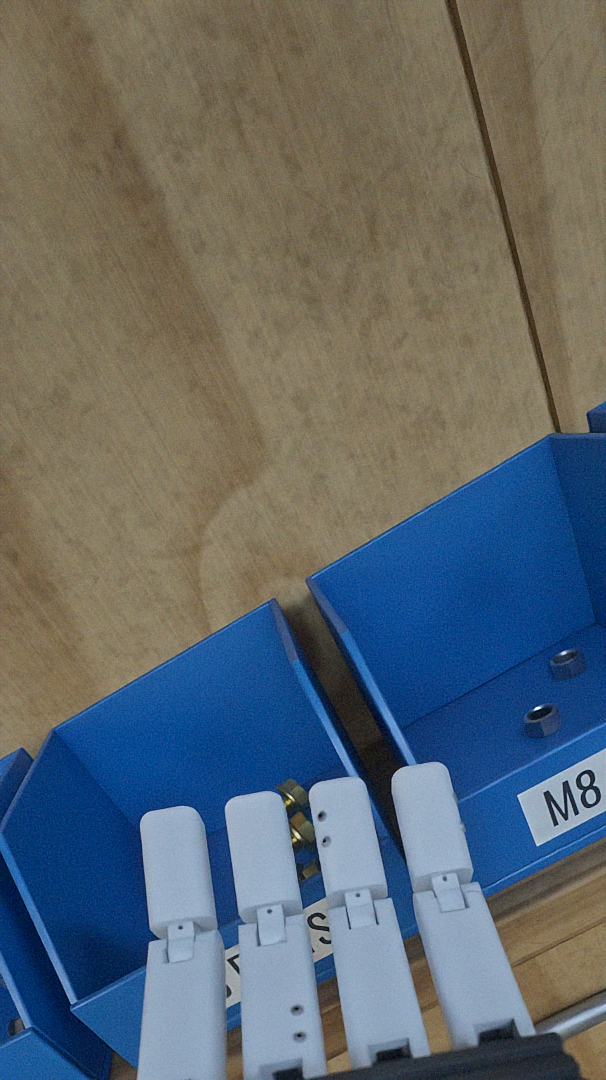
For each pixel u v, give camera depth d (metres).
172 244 0.220
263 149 0.212
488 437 0.266
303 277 0.230
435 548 0.270
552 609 0.293
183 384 0.240
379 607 0.279
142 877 0.292
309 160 0.215
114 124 0.203
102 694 0.291
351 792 0.163
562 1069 0.101
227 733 0.296
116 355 0.232
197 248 0.221
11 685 0.283
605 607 0.282
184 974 0.146
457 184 0.225
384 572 0.272
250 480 0.259
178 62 0.199
